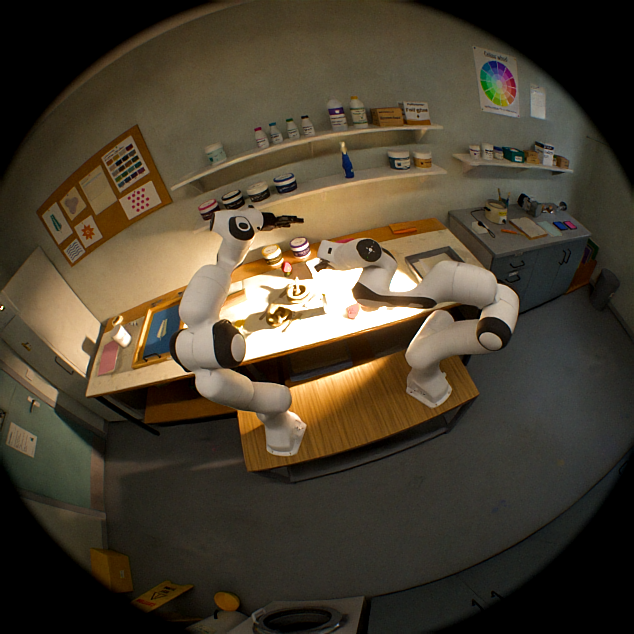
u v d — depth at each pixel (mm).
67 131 651
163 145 1006
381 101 1014
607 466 757
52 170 776
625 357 1168
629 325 1245
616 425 900
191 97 834
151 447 1881
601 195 1201
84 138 748
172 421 1821
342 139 1200
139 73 598
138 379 1288
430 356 819
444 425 1574
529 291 1614
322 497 1445
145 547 1177
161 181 1160
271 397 847
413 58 761
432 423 1611
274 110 1012
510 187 1463
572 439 1077
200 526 1360
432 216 1658
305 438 1103
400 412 1084
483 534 943
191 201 1325
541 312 1869
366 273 785
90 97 570
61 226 1079
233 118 1003
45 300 1151
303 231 1635
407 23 562
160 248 1500
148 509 1454
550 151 1024
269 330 1306
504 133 1103
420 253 1388
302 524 1328
